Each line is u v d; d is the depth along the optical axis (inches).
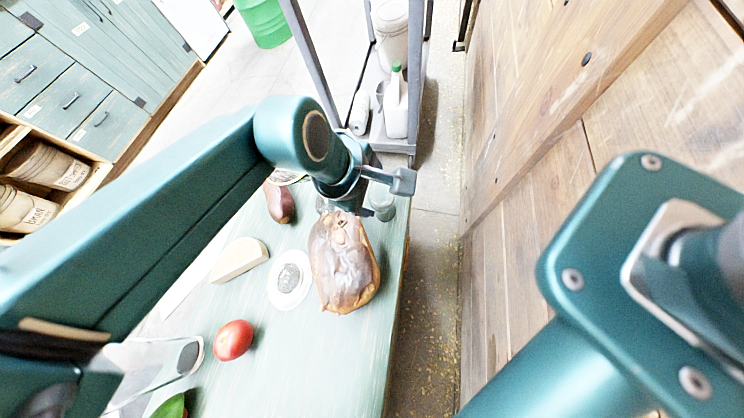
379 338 13.09
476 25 45.85
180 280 43.45
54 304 2.51
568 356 2.30
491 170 22.84
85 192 58.02
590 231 2.07
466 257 31.56
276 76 69.44
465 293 29.82
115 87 60.05
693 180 2.06
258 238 18.18
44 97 49.18
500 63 26.13
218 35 86.65
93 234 2.78
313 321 14.35
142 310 3.33
